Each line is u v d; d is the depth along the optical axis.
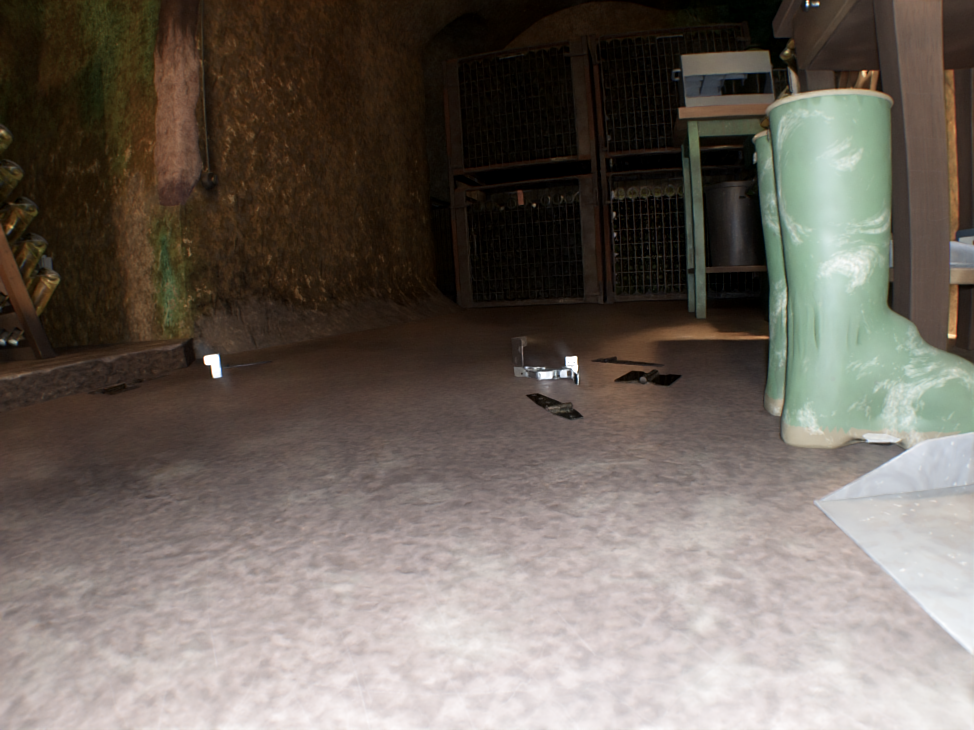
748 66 1.890
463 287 3.999
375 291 3.067
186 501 0.478
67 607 0.285
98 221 1.882
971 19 0.702
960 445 0.357
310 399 0.956
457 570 0.345
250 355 1.800
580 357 1.253
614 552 0.353
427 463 0.568
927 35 0.572
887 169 0.432
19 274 1.341
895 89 0.619
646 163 3.869
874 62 0.906
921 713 0.171
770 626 0.252
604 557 0.348
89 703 0.205
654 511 0.411
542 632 0.273
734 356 1.131
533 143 3.671
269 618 0.292
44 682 0.215
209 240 1.868
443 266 5.264
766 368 0.968
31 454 0.648
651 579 0.315
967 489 0.354
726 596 0.286
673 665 0.235
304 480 0.531
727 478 0.462
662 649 0.248
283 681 0.237
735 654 0.235
